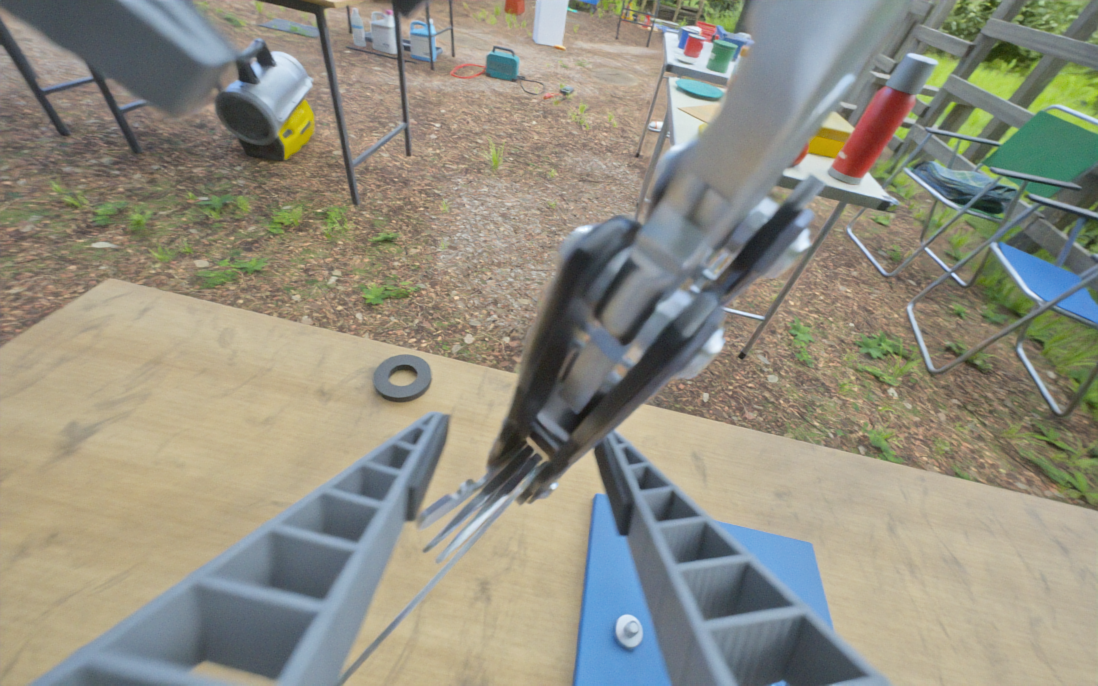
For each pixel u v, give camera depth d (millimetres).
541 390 85
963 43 3024
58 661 230
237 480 310
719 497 366
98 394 337
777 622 53
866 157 1104
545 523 326
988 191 2045
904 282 2281
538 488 104
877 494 396
